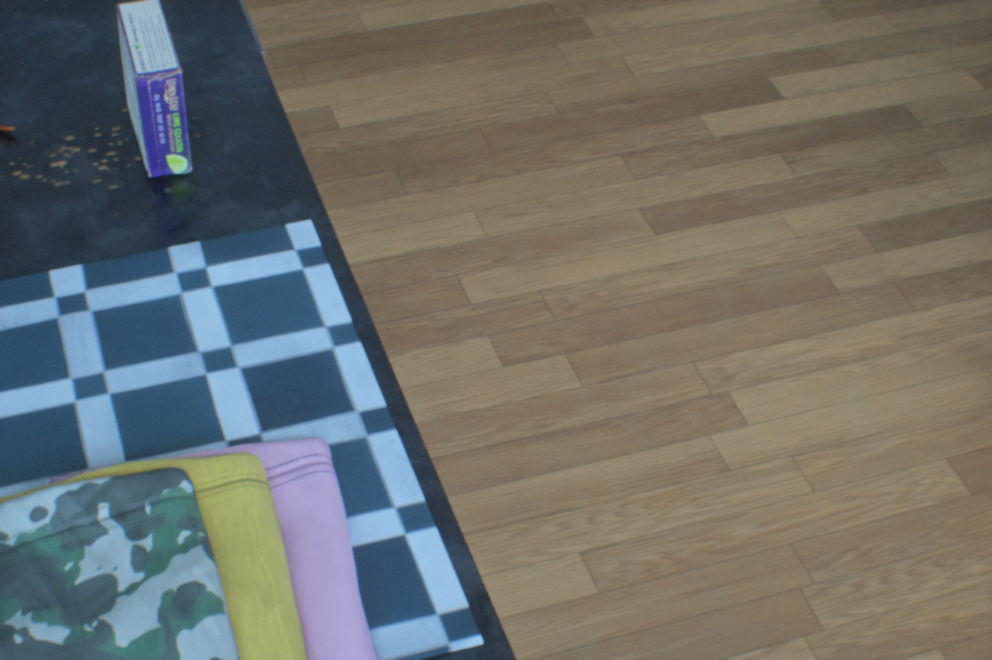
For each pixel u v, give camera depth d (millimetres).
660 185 2509
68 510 754
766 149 2582
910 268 2370
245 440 837
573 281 2341
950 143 2602
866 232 2430
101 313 908
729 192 2498
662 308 2300
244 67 1095
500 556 1967
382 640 744
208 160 1017
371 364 883
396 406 859
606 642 1873
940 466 2079
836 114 2657
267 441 836
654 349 2238
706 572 1950
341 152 2565
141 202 986
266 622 717
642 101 2676
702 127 2624
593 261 2374
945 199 2493
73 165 1013
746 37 2825
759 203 2479
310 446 810
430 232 2420
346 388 865
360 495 810
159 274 932
